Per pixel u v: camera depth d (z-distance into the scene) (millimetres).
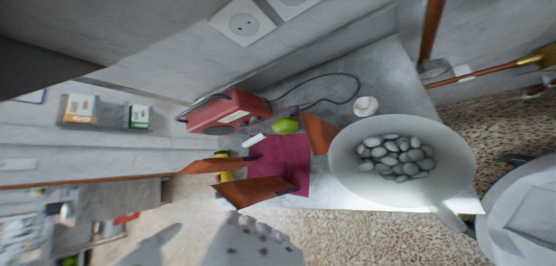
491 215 626
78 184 1777
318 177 397
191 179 2218
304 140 430
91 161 1070
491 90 834
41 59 307
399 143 267
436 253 918
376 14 302
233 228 139
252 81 482
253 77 462
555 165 543
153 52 353
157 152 1375
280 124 407
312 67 445
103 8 255
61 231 2734
